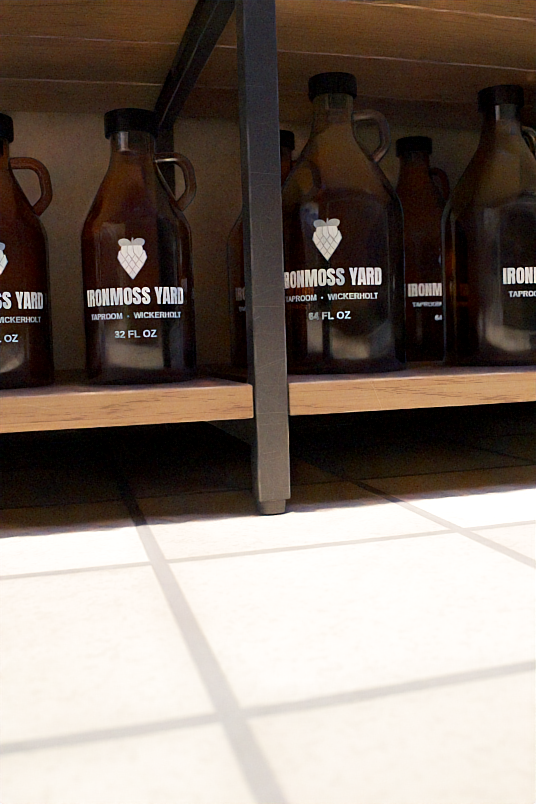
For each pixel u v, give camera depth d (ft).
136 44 2.613
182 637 1.141
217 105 3.348
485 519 1.799
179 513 1.971
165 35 2.545
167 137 3.417
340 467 2.585
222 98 3.251
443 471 2.444
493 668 0.996
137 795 0.737
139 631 1.169
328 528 1.768
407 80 3.084
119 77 2.939
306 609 1.244
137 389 1.834
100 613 1.252
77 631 1.175
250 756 0.804
